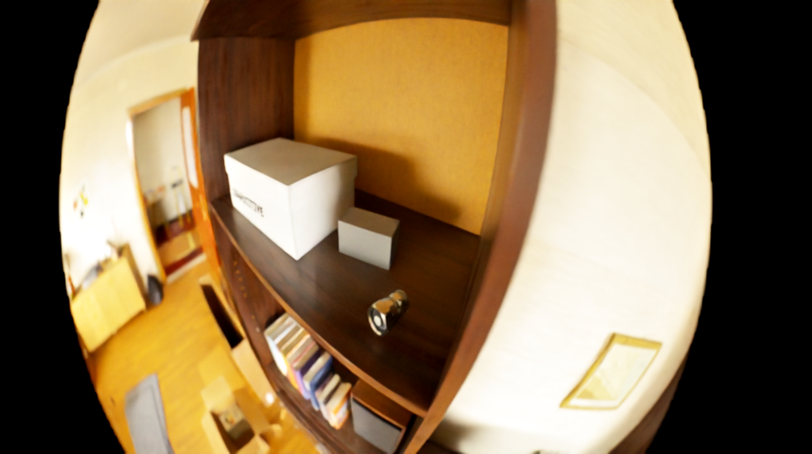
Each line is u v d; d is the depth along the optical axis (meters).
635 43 0.129
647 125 0.165
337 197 0.440
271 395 1.281
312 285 0.318
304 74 0.651
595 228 0.319
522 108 0.078
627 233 0.255
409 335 0.261
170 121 2.546
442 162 0.489
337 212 0.451
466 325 0.130
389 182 0.583
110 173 0.740
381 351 0.239
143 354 0.802
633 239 0.242
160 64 1.212
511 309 0.494
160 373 0.838
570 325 0.392
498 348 0.542
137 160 1.889
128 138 0.985
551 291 0.417
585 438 0.338
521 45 0.087
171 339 1.235
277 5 0.317
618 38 0.167
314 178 0.360
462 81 0.413
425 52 0.436
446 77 0.429
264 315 0.759
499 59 0.356
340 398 0.599
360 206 0.555
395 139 0.539
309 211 0.371
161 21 0.753
